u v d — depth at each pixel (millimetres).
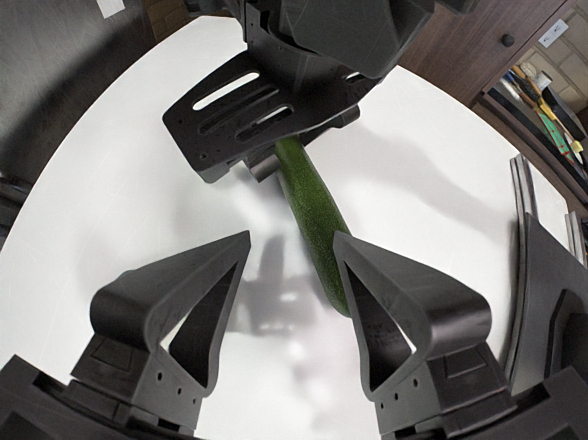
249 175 214
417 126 269
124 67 335
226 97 94
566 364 128
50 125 231
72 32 182
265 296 183
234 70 96
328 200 168
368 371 61
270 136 95
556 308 168
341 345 175
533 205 232
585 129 466
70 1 148
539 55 451
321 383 163
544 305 170
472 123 303
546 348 150
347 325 181
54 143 254
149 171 205
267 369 163
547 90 491
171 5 789
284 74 89
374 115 262
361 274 73
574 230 256
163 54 273
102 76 293
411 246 211
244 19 76
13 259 145
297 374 164
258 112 95
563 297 170
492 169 273
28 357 116
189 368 61
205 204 201
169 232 189
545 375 136
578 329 134
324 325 180
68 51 195
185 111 91
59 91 218
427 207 228
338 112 101
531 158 465
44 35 145
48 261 156
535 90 457
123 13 245
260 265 190
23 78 149
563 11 141
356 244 84
